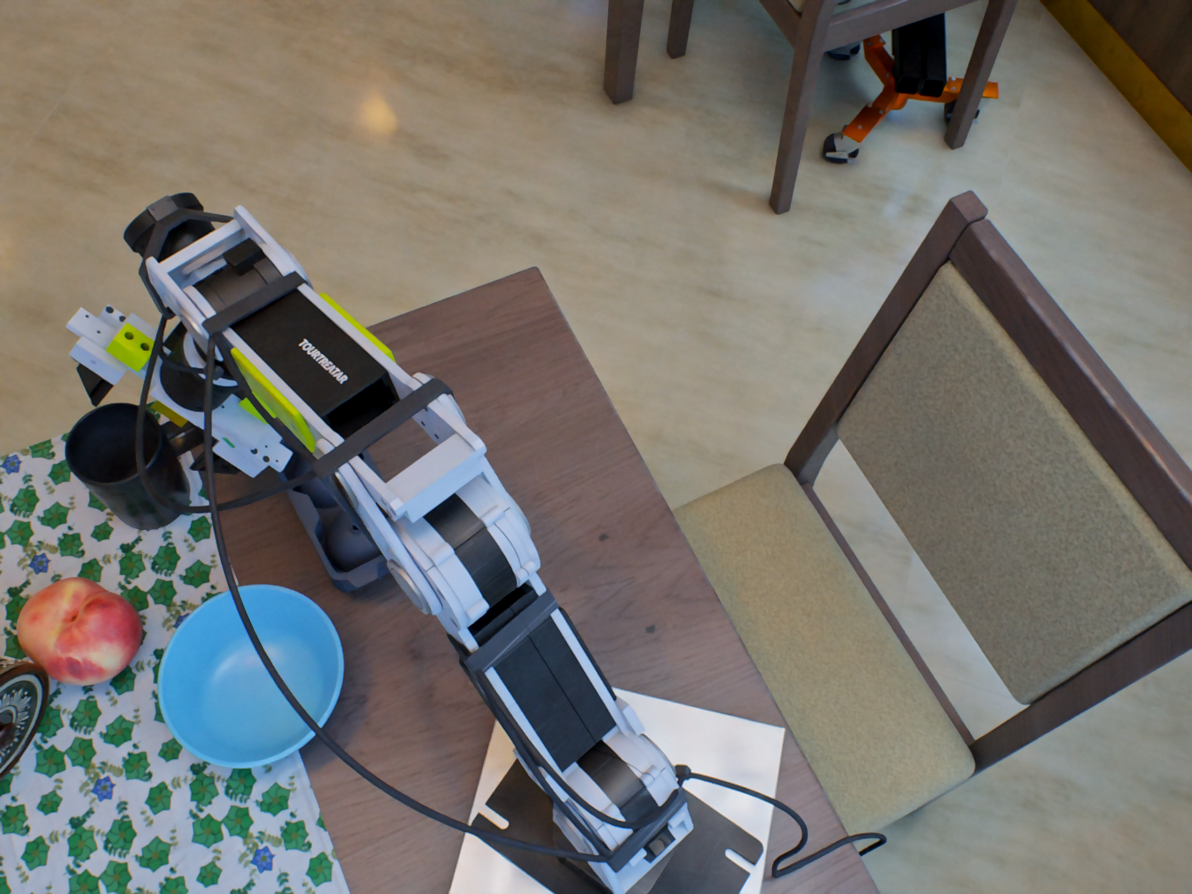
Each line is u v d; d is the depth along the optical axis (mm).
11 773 947
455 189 2190
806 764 984
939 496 1203
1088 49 2427
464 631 721
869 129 2184
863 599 1364
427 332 1162
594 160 2239
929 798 1274
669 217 2185
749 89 2344
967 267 1065
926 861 1673
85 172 2165
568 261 2127
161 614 1015
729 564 1375
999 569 1155
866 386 1255
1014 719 1215
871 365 1242
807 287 2127
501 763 962
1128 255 2198
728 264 2142
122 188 2152
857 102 2343
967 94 2185
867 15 1886
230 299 758
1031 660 1157
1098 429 988
